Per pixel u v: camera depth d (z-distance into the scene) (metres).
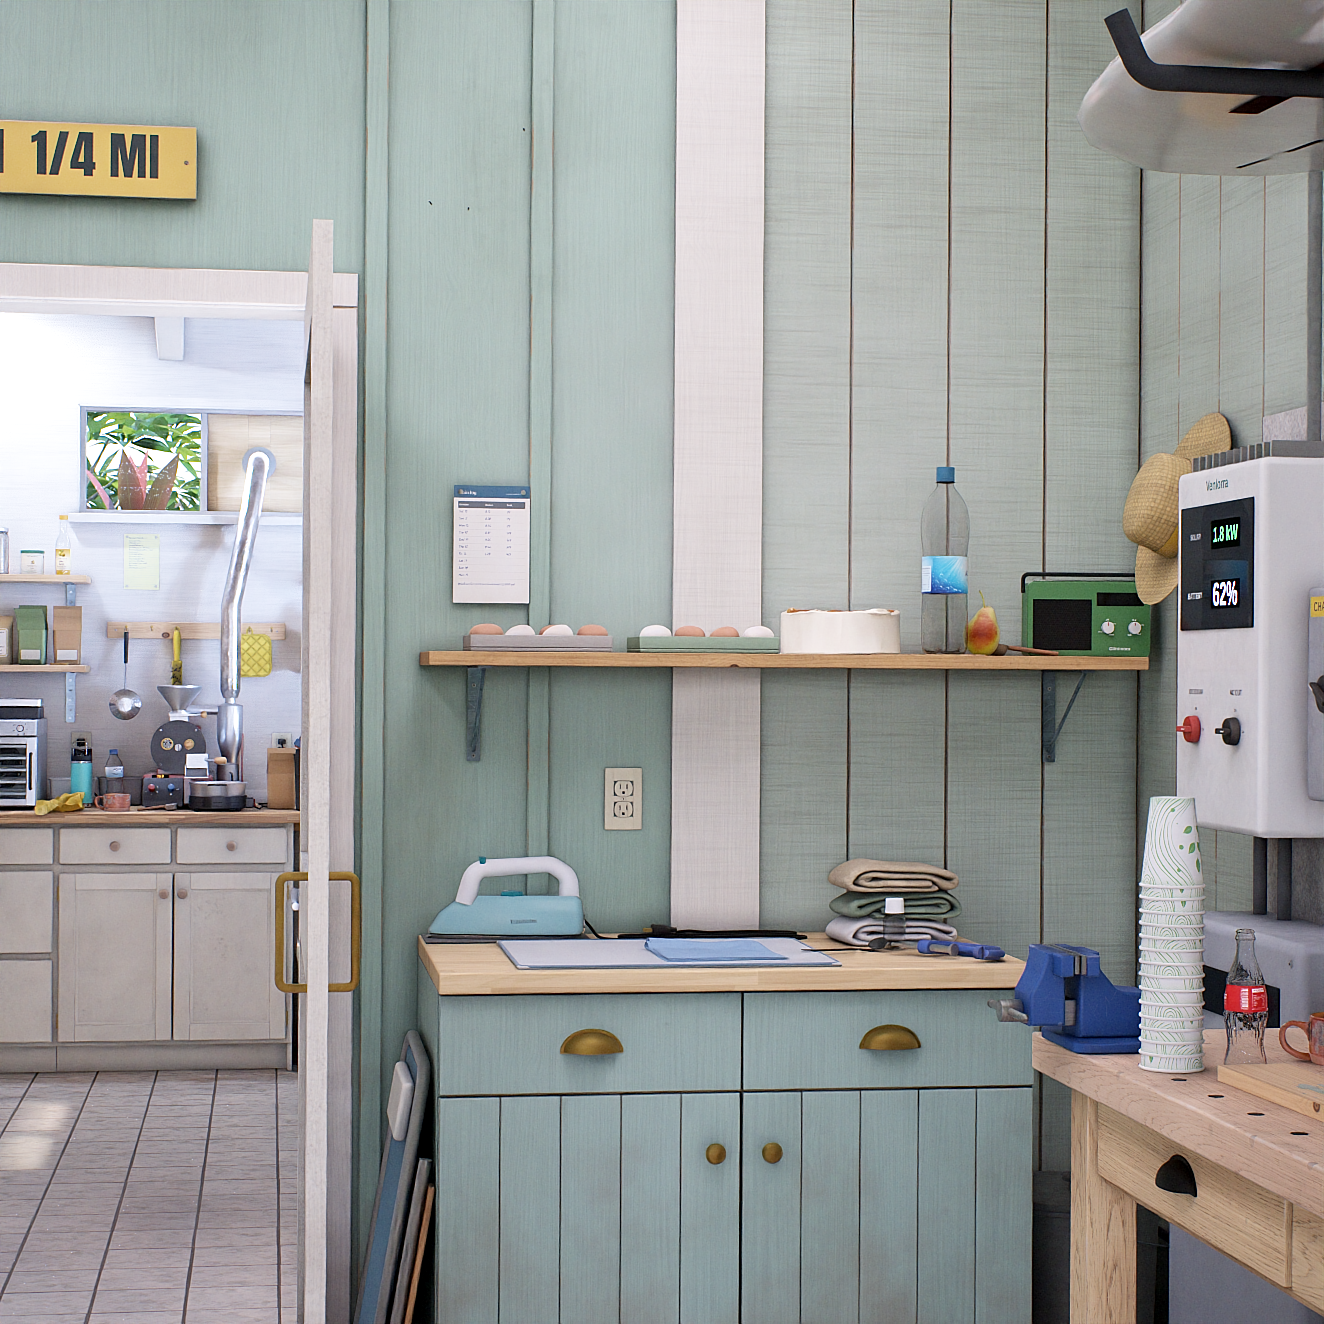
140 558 9.250
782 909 4.779
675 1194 4.157
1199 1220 2.981
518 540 4.691
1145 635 4.731
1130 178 4.883
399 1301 4.121
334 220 4.654
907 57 4.817
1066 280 4.864
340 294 4.644
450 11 4.687
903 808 4.814
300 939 4.542
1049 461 4.858
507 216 4.702
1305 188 4.112
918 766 4.819
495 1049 4.113
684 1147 4.160
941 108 4.827
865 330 4.804
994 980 4.217
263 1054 8.841
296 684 9.336
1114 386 4.878
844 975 4.179
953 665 4.541
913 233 4.818
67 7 4.583
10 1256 5.984
